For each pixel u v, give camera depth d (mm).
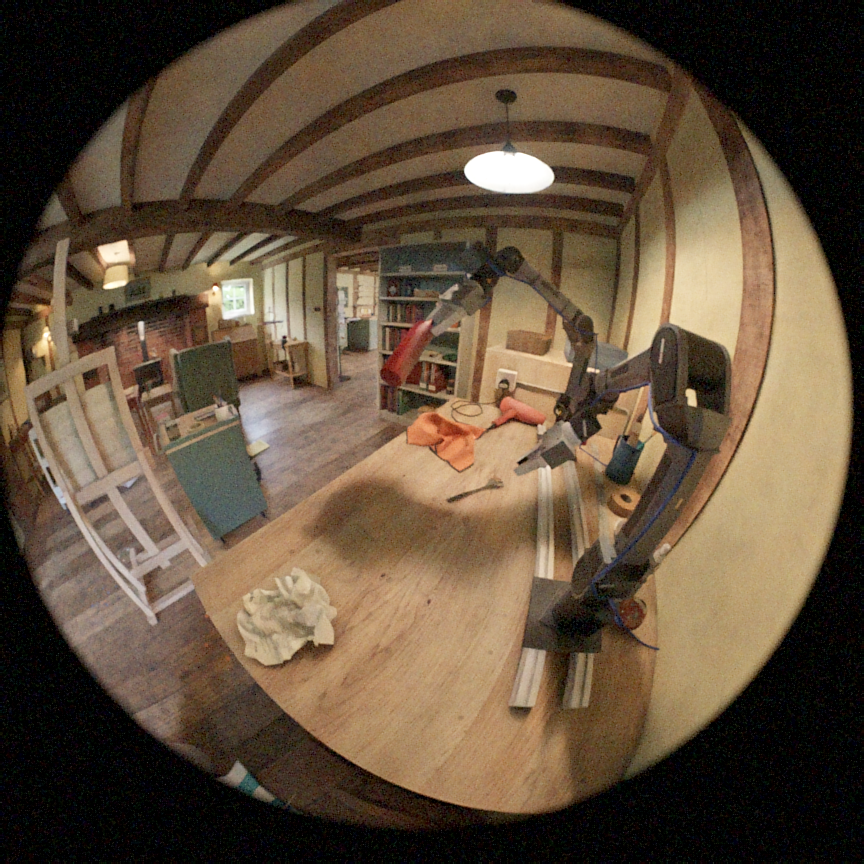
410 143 856
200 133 337
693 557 222
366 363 5221
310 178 1189
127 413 560
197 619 599
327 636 246
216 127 328
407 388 2523
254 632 227
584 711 116
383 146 906
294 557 392
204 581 279
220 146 513
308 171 1084
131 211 504
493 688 194
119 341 2146
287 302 3635
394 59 262
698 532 240
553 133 543
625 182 714
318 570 377
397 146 893
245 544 389
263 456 1990
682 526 295
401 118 653
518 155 561
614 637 223
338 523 492
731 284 206
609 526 473
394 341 2487
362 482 627
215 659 457
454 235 2010
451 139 762
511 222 1706
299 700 150
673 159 246
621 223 1118
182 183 650
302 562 386
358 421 2767
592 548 232
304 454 2099
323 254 2905
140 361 2652
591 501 563
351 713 150
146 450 714
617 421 880
